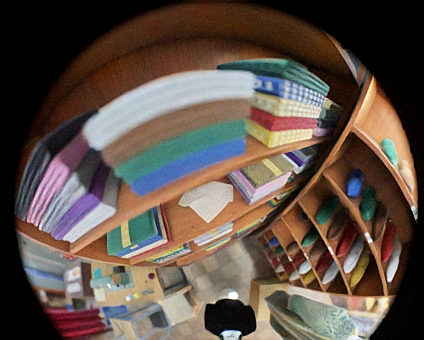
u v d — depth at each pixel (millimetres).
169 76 202
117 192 224
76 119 77
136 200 211
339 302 725
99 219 181
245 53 181
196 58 175
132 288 675
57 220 92
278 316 496
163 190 216
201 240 682
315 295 960
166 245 490
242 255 1468
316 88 122
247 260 1426
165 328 852
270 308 656
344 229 428
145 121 112
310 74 88
